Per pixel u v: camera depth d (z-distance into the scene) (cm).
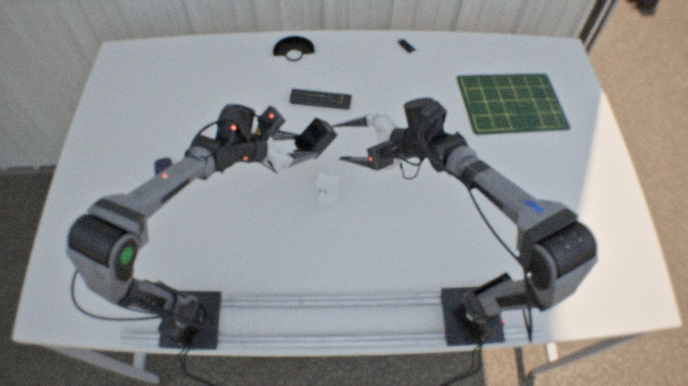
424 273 100.7
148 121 121.2
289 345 90.8
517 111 123.5
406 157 85.8
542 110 123.9
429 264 101.7
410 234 105.3
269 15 148.3
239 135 82.4
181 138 118.4
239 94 125.8
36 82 167.4
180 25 149.7
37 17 139.4
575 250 54.1
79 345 91.2
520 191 62.7
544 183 112.4
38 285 97.5
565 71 132.3
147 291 67.3
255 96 125.4
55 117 188.5
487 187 65.6
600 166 115.2
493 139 118.9
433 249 103.5
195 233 105.0
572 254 53.9
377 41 136.6
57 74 165.1
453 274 100.6
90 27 146.5
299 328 94.5
